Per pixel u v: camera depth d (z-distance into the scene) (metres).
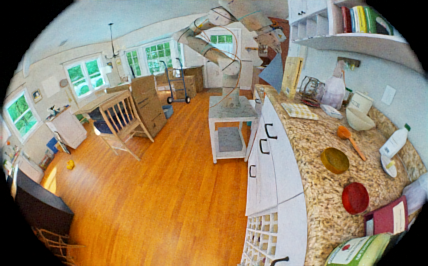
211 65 2.833
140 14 0.932
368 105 0.278
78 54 1.102
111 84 2.923
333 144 0.236
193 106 2.367
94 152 1.330
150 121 1.484
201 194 0.968
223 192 0.984
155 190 0.973
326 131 0.280
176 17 1.617
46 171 0.733
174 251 0.502
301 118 0.334
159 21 1.662
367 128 0.232
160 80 2.519
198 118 1.979
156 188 0.992
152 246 0.506
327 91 0.414
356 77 0.390
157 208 0.825
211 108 0.909
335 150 0.202
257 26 0.237
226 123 1.843
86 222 0.470
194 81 2.647
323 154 0.199
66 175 0.868
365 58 0.235
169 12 1.228
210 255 0.497
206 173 1.152
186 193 0.971
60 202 0.435
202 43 0.527
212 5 1.125
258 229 0.453
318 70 0.811
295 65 0.363
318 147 0.231
